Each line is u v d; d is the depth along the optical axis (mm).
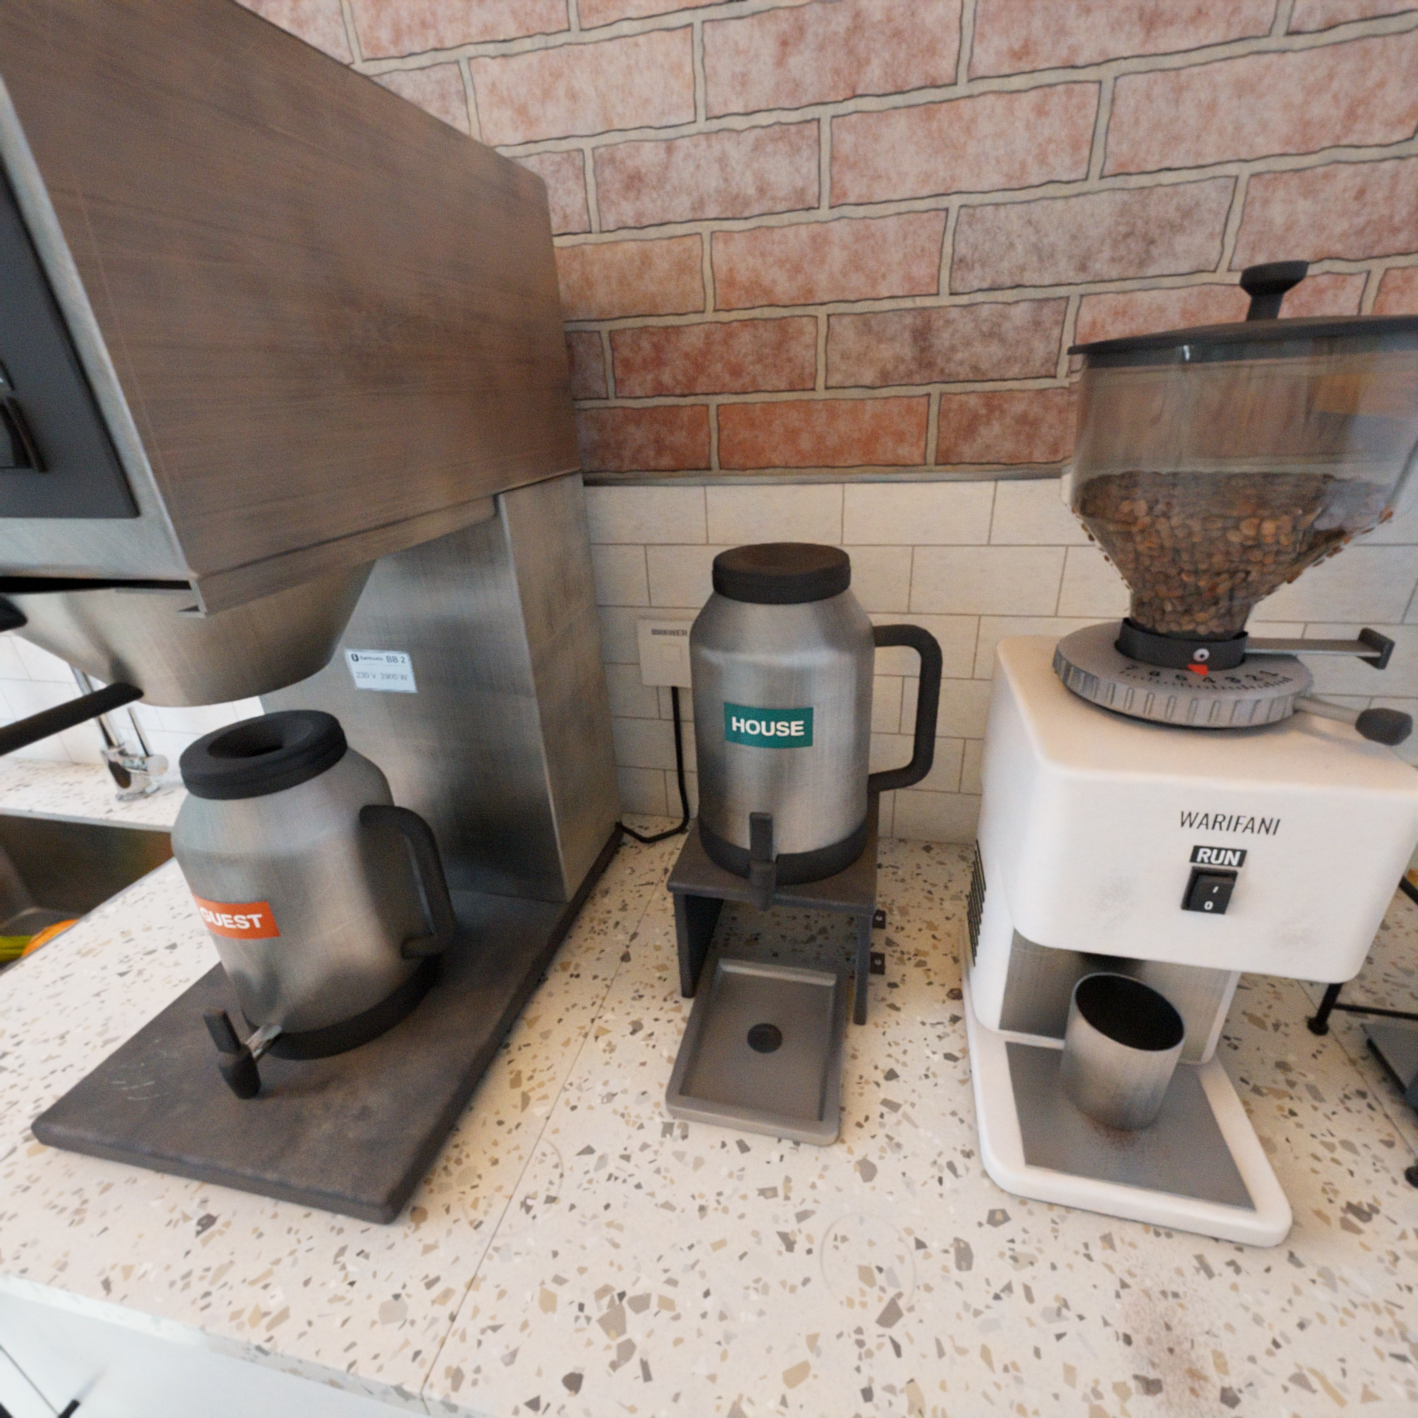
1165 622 437
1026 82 586
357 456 422
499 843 746
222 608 352
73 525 325
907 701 821
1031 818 426
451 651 657
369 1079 577
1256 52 551
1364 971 680
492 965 685
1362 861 377
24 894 1135
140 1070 597
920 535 740
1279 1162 524
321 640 503
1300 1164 522
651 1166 538
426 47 670
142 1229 517
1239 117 567
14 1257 505
